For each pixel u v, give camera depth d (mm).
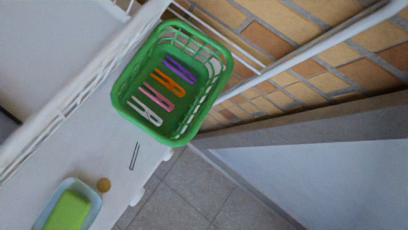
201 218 1192
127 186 428
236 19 520
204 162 1263
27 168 431
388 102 382
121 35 219
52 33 498
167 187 1226
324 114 492
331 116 471
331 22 395
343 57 427
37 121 197
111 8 507
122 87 433
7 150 190
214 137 969
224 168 1205
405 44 350
